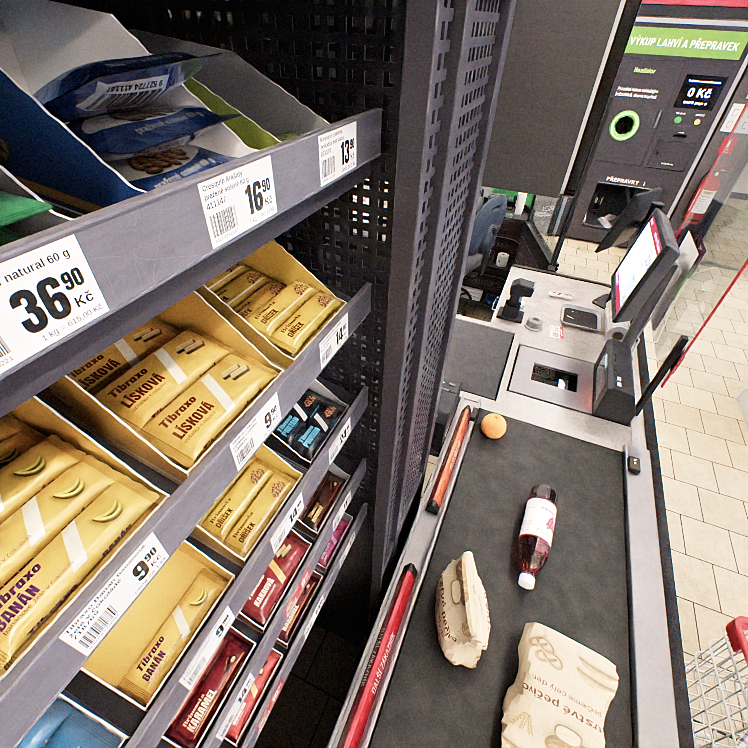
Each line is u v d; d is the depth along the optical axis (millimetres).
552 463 1206
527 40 654
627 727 757
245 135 336
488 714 766
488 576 956
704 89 3367
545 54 656
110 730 363
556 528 1052
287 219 333
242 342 414
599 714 704
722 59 3227
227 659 551
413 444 865
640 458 1205
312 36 412
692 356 2964
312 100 449
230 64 390
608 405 1313
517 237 3013
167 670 388
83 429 353
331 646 1539
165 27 440
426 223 465
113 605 266
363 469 801
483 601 804
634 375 1517
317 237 556
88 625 250
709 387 2714
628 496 1108
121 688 383
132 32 404
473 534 1033
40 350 173
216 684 531
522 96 700
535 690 724
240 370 392
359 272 563
